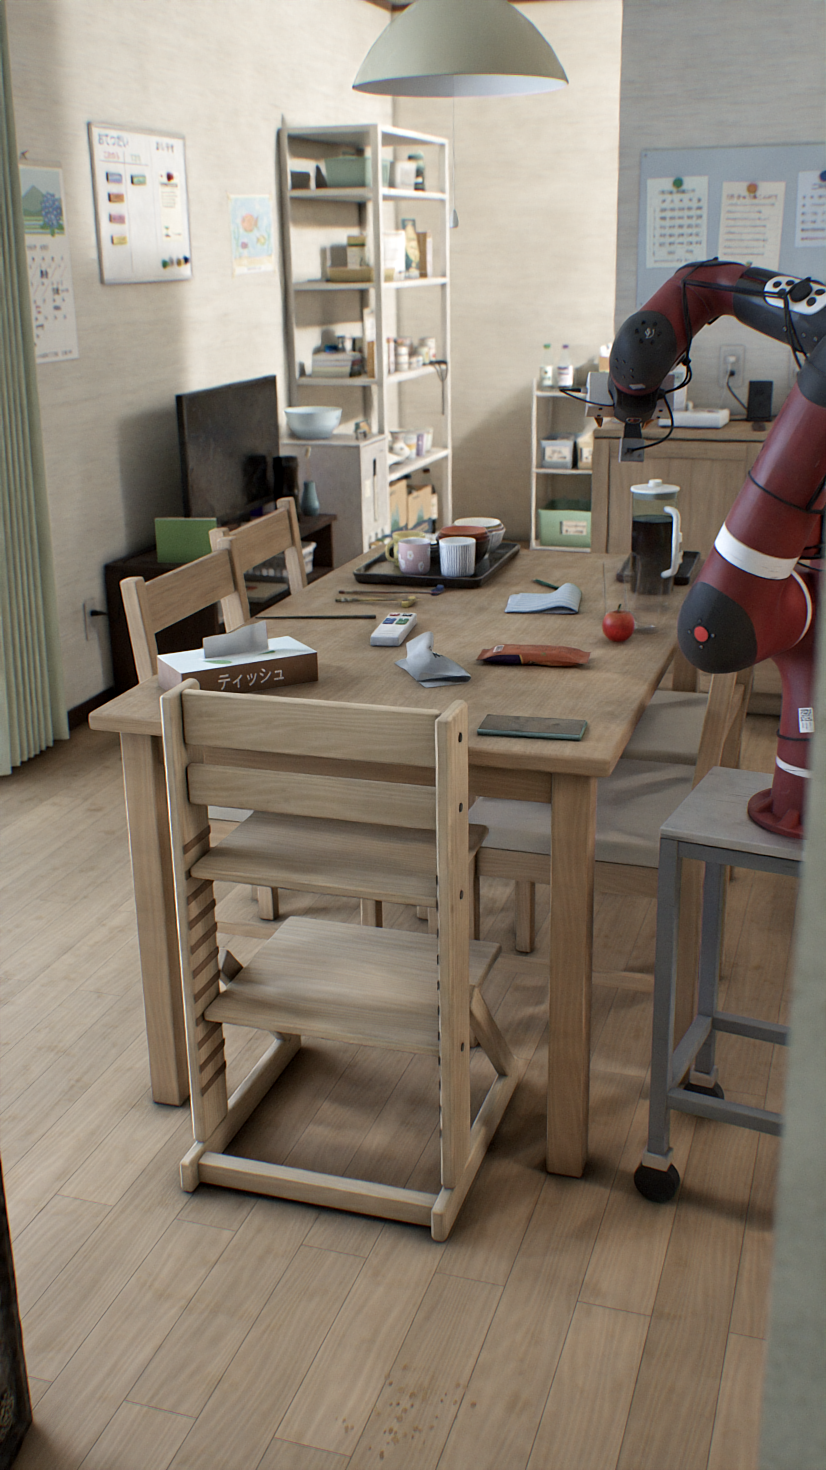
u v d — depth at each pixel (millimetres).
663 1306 2062
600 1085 2607
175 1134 2485
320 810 2119
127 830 3799
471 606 2964
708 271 2039
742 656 1907
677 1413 1873
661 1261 2153
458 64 2355
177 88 4942
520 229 6993
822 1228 679
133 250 4731
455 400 7353
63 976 3036
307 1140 2461
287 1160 2408
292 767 2295
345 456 5714
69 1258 2182
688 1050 2337
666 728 3094
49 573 4225
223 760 2331
